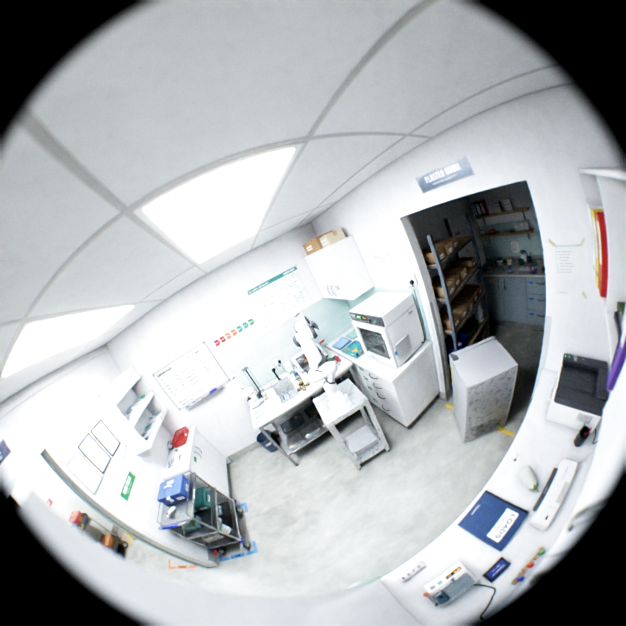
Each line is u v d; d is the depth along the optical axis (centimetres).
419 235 180.2
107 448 96.5
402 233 146.1
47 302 30.4
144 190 35.2
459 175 78.6
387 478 146.0
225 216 89.0
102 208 27.9
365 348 206.7
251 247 222.2
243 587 56.8
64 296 39.0
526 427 54.7
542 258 150.1
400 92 33.1
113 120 11.4
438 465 129.4
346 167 97.0
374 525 104.5
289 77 22.5
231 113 27.8
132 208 37.5
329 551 92.1
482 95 26.7
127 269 68.9
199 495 131.8
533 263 155.9
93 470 64.2
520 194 140.6
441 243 164.1
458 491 94.1
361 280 210.9
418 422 188.6
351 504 134.9
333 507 138.5
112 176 22.6
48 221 14.5
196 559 72.8
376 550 79.7
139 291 110.3
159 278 117.4
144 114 15.1
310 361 157.4
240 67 15.9
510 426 109.4
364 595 16.2
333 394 160.8
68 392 84.6
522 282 166.1
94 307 70.7
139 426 163.3
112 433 114.8
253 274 243.3
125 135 16.3
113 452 100.5
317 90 29.2
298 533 118.8
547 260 53.6
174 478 125.1
